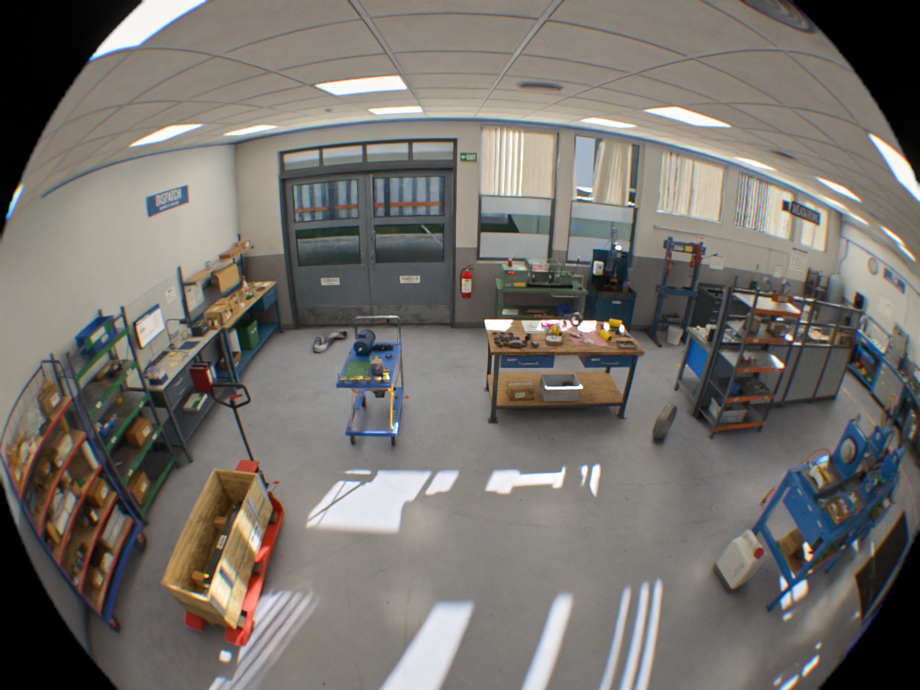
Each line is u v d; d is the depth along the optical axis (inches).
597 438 161.45
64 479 59.20
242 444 149.50
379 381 140.04
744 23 18.98
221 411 168.06
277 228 217.29
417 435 162.16
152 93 39.21
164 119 65.39
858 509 59.77
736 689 54.80
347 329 249.75
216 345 196.38
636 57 48.93
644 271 239.98
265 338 221.69
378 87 93.64
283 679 68.01
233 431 156.23
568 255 239.35
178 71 35.33
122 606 65.42
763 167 163.01
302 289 242.00
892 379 148.80
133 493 99.23
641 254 234.59
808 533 71.09
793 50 17.00
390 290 245.82
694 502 126.24
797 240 226.61
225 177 186.13
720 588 91.58
